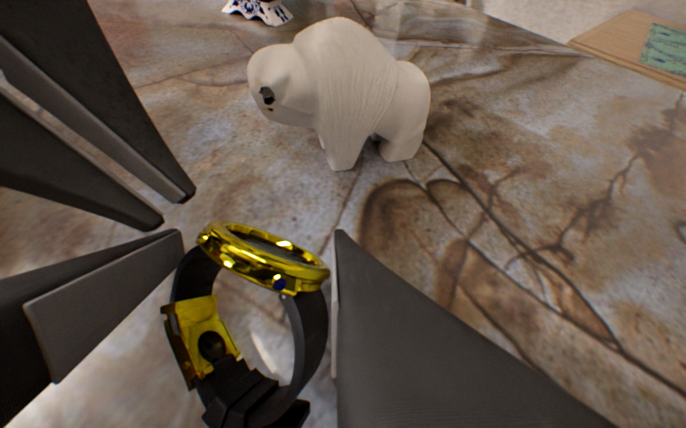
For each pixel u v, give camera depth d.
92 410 0.104
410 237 0.168
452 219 0.179
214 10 0.380
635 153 0.247
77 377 0.110
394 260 0.157
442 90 0.290
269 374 0.117
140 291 0.075
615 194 0.209
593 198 0.204
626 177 0.224
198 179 0.182
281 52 0.134
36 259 0.139
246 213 0.168
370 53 0.141
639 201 0.207
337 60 0.135
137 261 0.074
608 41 0.481
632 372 0.130
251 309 0.133
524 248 0.170
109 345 0.118
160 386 0.111
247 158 0.199
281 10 0.370
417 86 0.164
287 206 0.174
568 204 0.198
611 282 0.160
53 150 0.054
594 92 0.320
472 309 0.142
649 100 0.319
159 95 0.239
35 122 0.053
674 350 0.138
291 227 0.165
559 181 0.213
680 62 0.442
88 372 0.112
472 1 0.925
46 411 0.103
